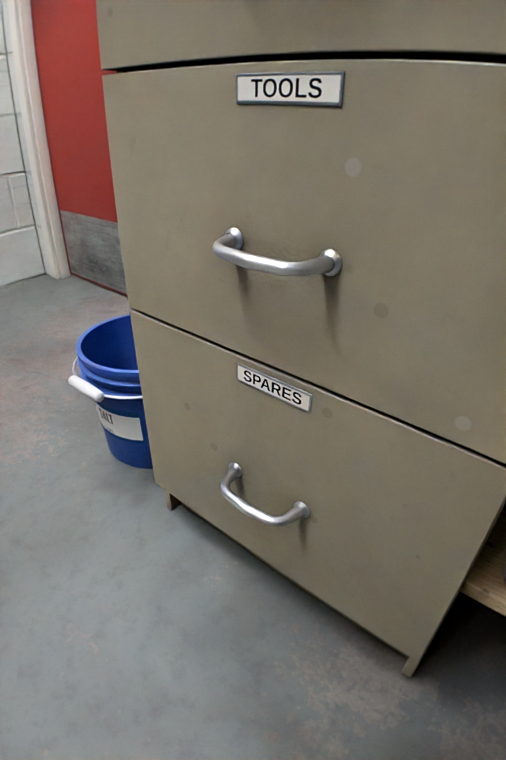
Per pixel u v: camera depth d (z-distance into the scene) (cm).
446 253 28.9
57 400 105.2
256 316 42.4
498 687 52.7
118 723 49.2
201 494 64.3
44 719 48.8
